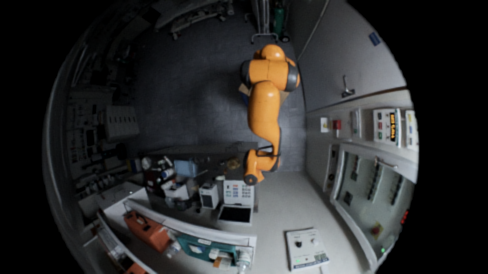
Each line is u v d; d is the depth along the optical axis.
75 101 0.930
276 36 1.195
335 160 0.756
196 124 1.912
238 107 1.695
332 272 0.177
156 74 1.936
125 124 1.934
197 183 1.028
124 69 2.229
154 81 1.979
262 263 0.420
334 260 0.245
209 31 1.488
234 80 1.622
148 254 0.416
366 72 0.221
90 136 1.784
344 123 0.634
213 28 1.454
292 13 0.649
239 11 1.220
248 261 0.339
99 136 1.868
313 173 1.303
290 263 0.361
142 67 2.010
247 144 1.399
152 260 0.381
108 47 1.211
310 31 0.591
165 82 1.915
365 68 0.212
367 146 0.365
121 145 2.485
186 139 2.014
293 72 0.272
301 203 0.893
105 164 2.141
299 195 1.028
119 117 1.785
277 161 0.496
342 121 0.658
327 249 0.349
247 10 1.176
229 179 0.941
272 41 1.307
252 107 0.337
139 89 2.134
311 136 1.360
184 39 1.628
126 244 0.417
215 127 1.842
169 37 1.681
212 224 0.789
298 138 1.560
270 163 0.512
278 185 1.324
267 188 1.291
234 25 1.358
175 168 1.022
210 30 1.478
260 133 0.391
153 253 0.438
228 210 0.815
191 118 1.915
